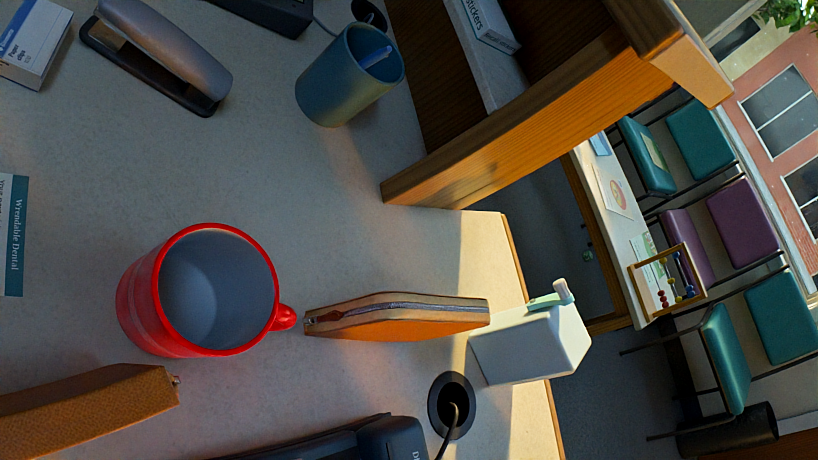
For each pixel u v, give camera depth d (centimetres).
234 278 27.9
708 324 116.3
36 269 25.2
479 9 44.6
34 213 27.7
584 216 136.6
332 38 59.6
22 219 26.8
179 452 20.9
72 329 23.7
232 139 41.3
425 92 58.2
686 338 150.0
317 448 22.2
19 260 24.9
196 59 38.8
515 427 31.5
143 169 34.7
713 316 121.7
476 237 48.2
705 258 148.3
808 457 68.7
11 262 24.5
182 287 29.3
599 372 128.1
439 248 44.3
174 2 49.1
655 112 223.2
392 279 38.9
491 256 47.2
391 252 41.1
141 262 24.9
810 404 80.7
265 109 45.8
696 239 155.4
